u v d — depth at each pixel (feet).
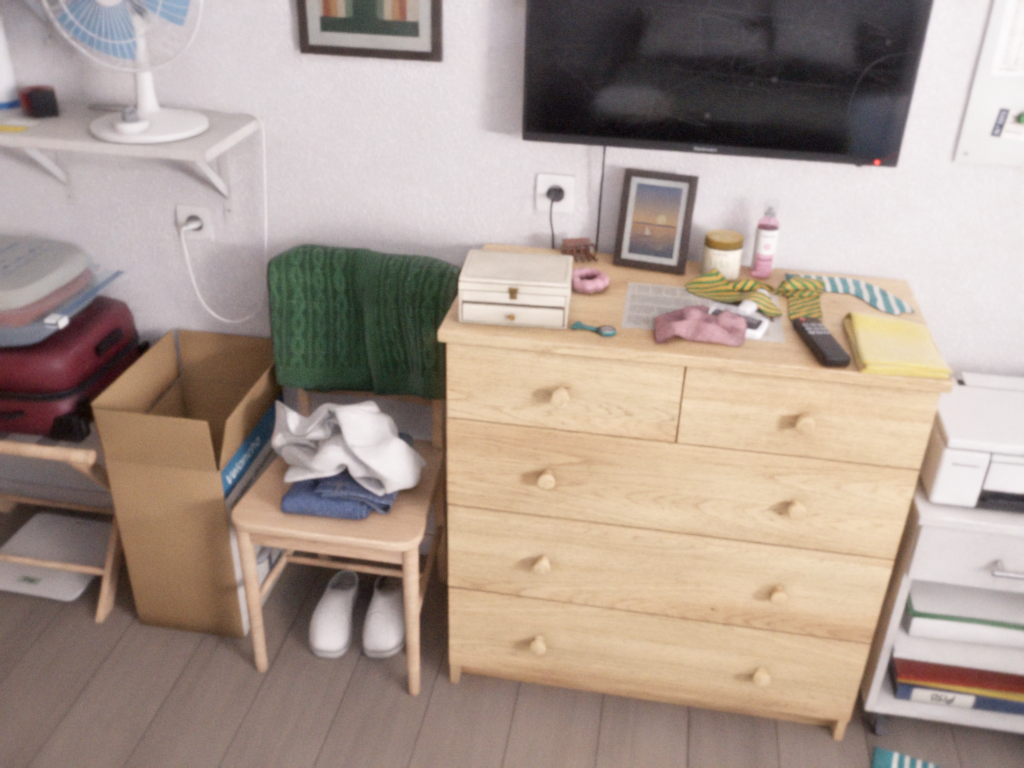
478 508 6.476
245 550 6.853
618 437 6.024
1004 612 6.635
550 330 5.876
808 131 6.120
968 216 6.499
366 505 6.747
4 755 6.724
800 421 5.640
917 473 5.796
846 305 6.305
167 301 7.878
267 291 7.678
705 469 6.029
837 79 5.944
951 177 6.397
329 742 6.893
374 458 6.500
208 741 6.872
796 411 5.731
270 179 7.212
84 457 7.045
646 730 7.060
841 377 5.536
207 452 6.853
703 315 5.902
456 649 7.129
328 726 7.014
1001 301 6.739
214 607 7.612
